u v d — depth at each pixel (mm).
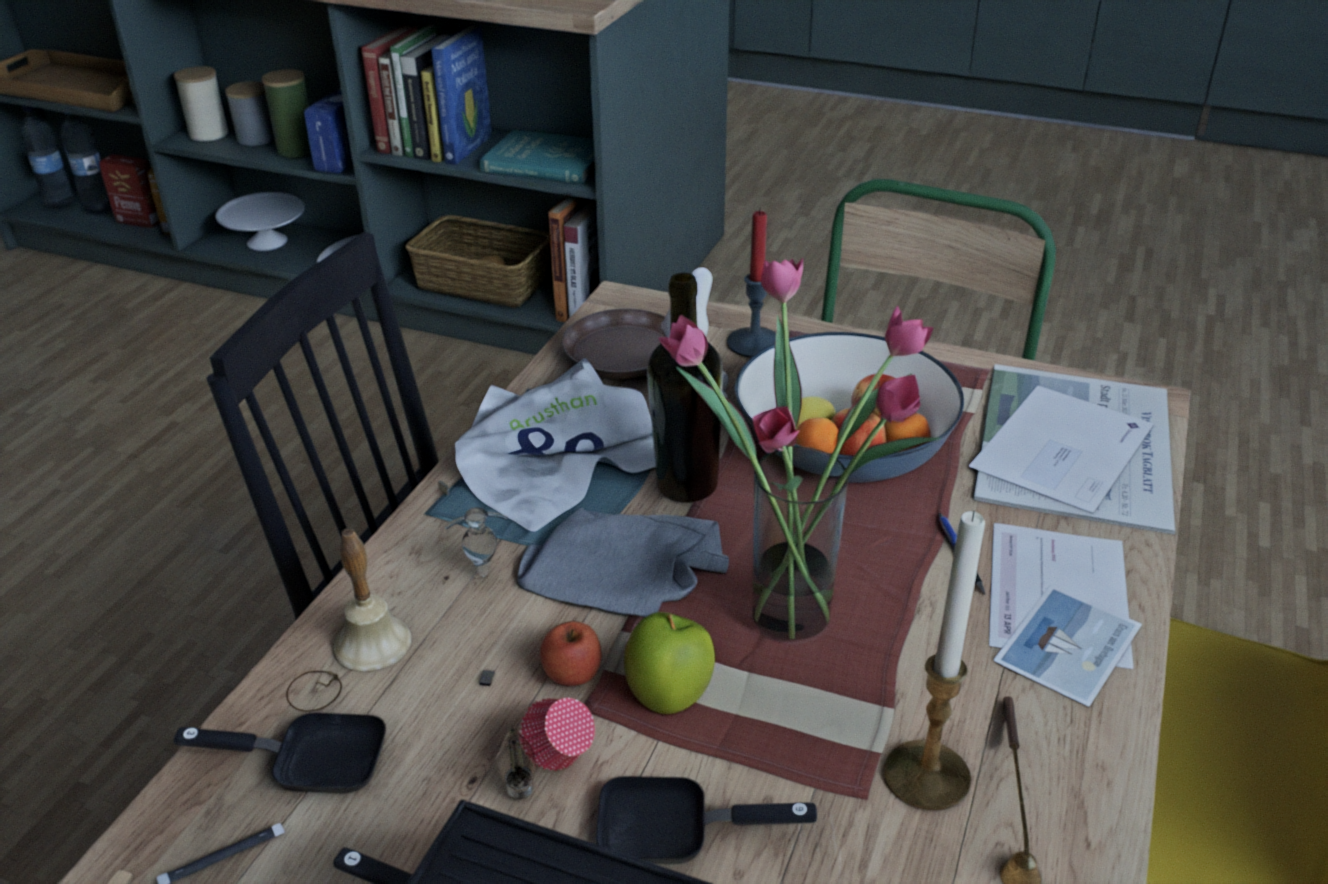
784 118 4540
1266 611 2420
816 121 4514
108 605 2455
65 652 2351
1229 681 1657
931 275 2131
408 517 1508
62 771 2120
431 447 2034
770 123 4501
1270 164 4172
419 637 1340
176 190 3386
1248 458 2826
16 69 3465
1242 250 3663
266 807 1160
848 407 1675
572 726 1167
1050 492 1527
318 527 2648
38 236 3675
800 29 4585
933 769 1166
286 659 1315
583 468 1542
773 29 4623
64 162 3804
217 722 1245
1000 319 3344
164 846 1125
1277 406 2997
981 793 1167
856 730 1229
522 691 1276
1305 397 3028
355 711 1255
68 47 3540
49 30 3531
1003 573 1416
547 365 1788
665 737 1223
